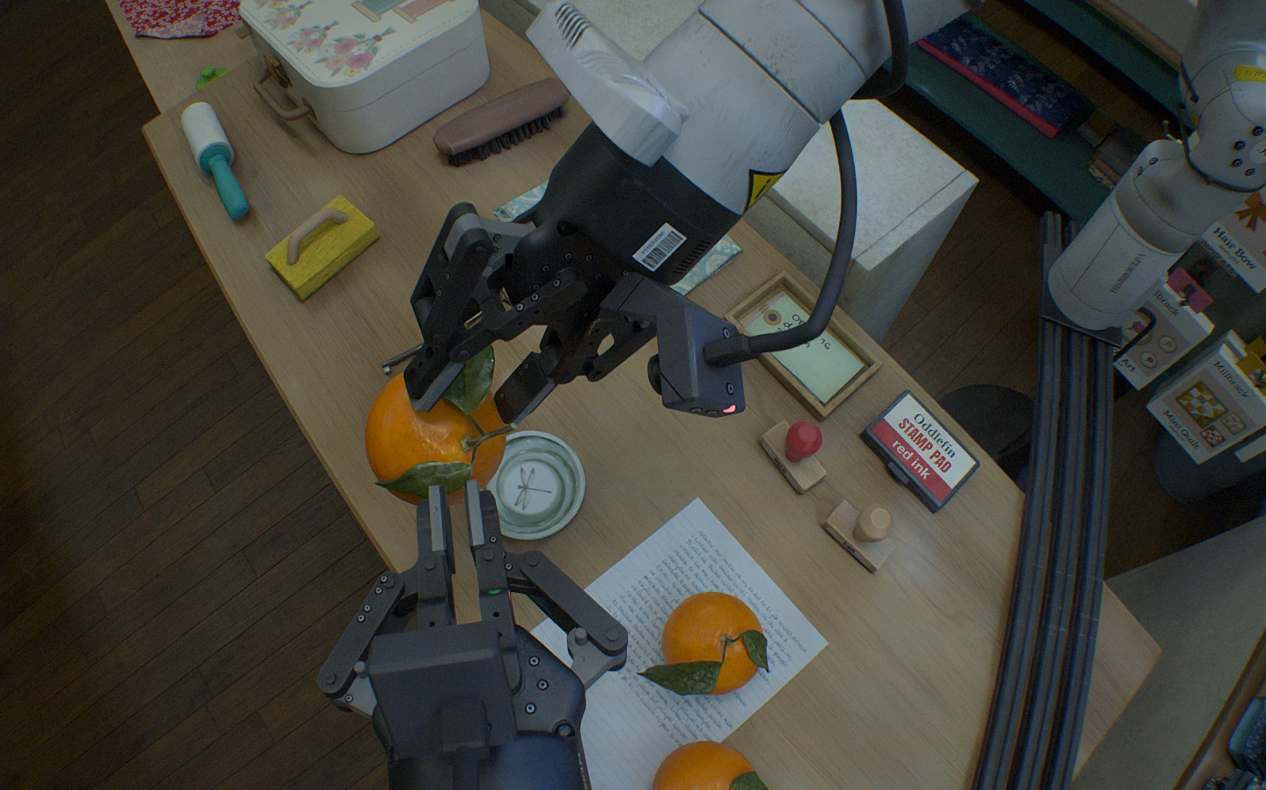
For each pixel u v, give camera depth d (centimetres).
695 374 25.1
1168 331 75.9
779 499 61.0
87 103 218.1
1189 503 147.5
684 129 25.1
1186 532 144.3
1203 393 74.3
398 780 22.1
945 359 165.6
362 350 67.9
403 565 58.9
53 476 154.9
